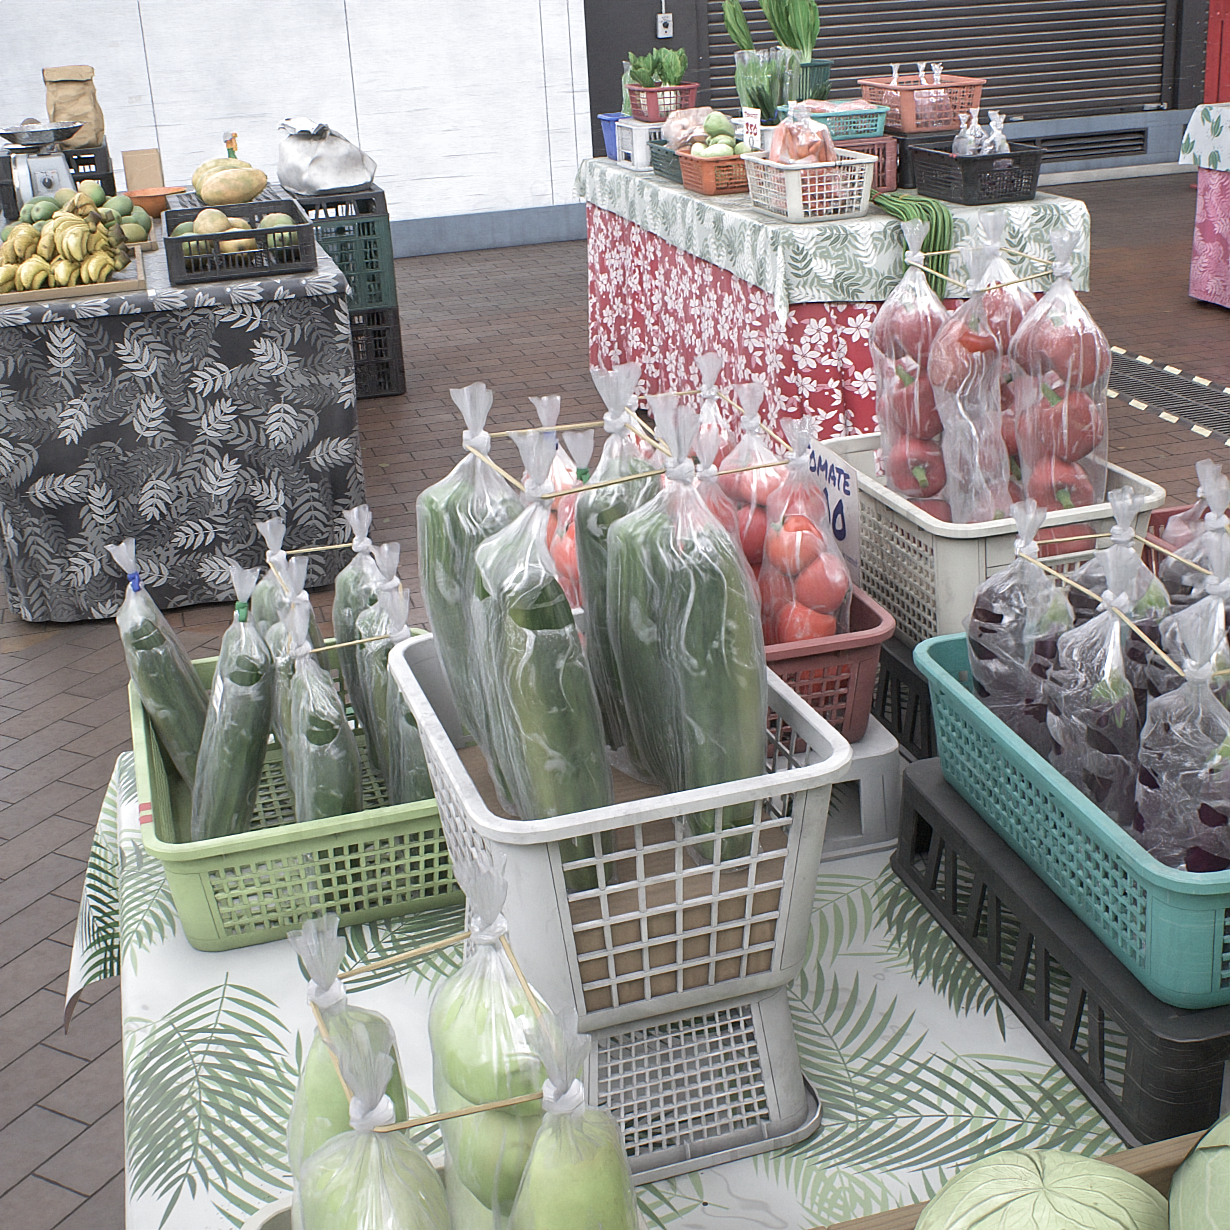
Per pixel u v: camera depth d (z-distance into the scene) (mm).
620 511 1166
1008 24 11344
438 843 1463
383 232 6770
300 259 4603
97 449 4558
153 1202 1154
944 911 1423
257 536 4740
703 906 1086
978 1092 1215
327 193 6721
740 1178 1145
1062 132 11610
